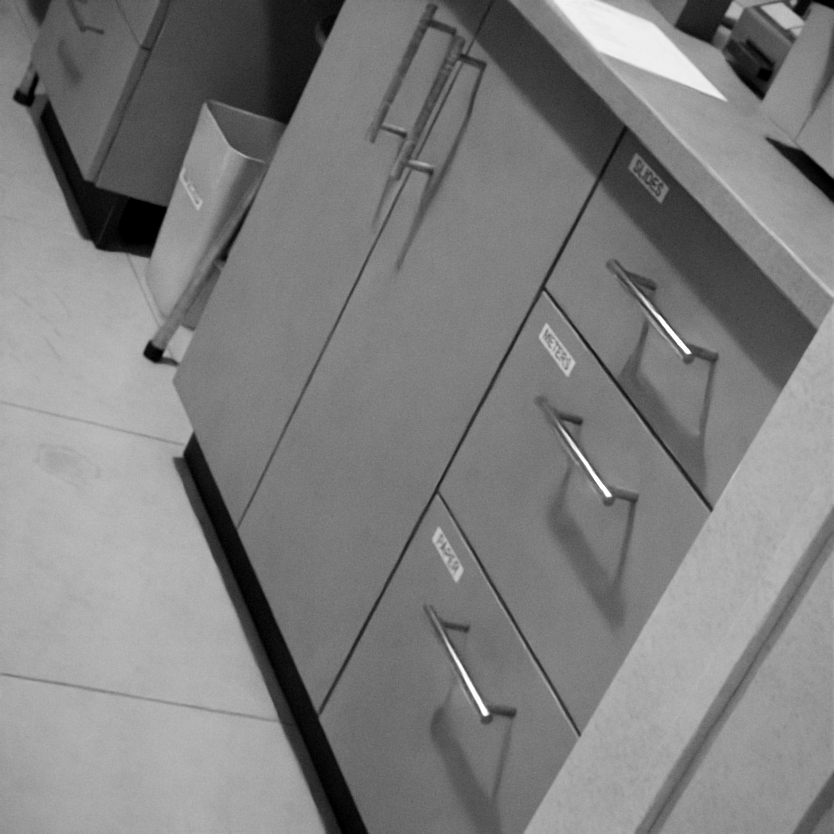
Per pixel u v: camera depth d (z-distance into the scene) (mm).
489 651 2009
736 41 2207
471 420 2134
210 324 2753
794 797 1309
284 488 2462
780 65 2146
